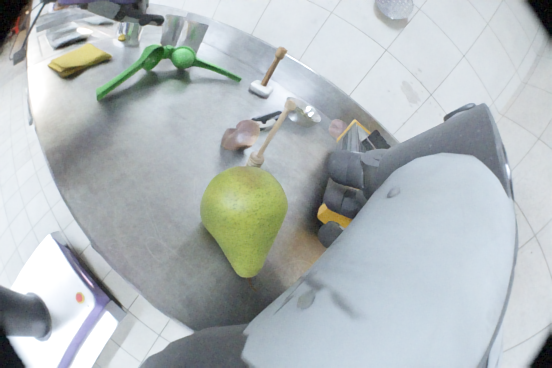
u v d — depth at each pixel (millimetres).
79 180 113
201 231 163
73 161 116
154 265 122
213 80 359
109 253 103
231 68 457
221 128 269
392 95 457
